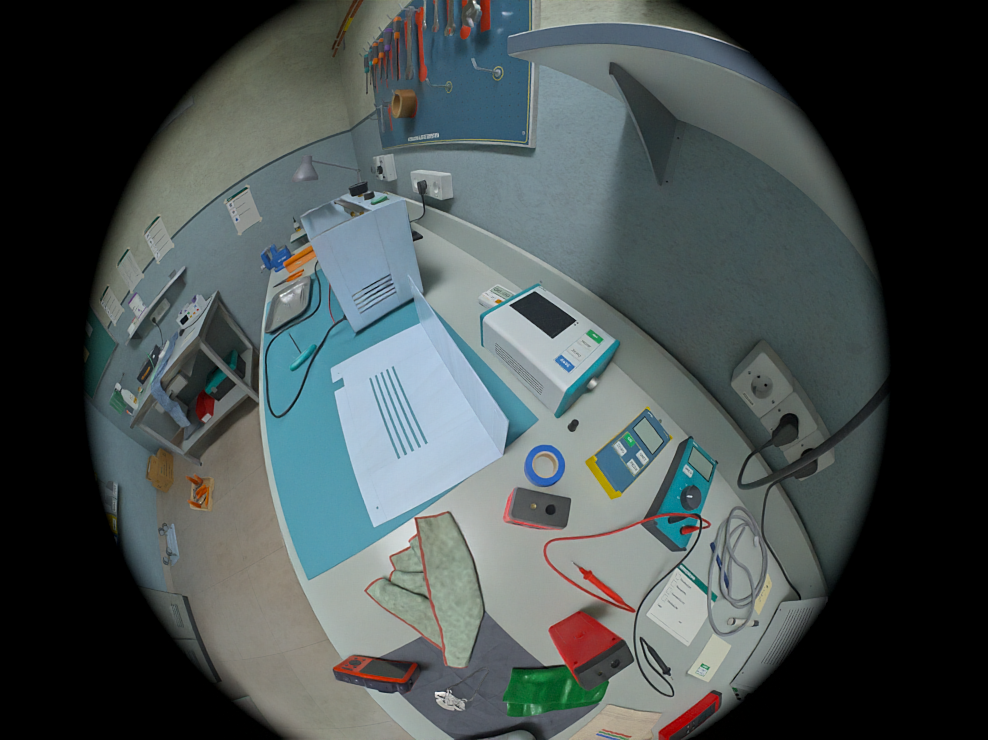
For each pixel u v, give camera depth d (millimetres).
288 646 471
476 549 285
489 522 307
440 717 110
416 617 215
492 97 297
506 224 543
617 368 457
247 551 768
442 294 595
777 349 170
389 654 178
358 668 132
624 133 207
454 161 536
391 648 185
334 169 1151
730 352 249
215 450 1123
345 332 522
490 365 464
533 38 63
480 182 518
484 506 321
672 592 207
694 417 334
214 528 765
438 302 576
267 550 817
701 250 226
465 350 482
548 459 359
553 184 371
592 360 362
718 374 283
